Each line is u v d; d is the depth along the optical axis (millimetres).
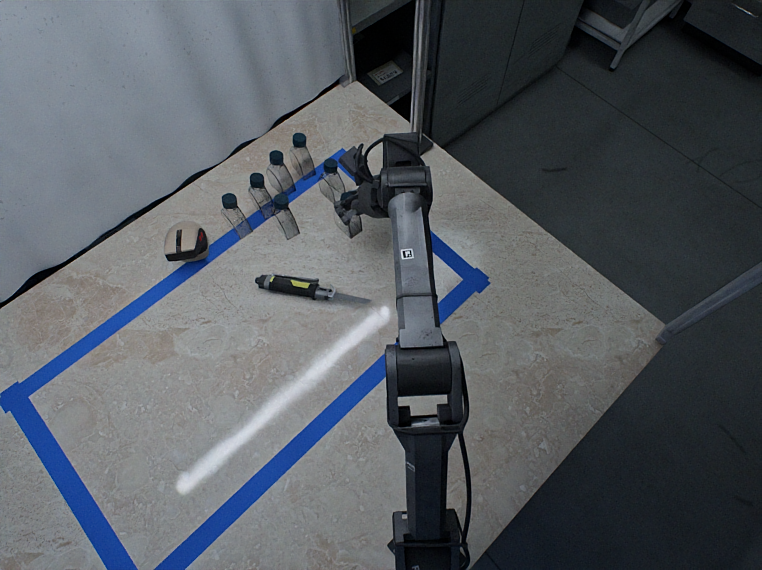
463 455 540
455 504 801
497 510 796
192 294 966
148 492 815
